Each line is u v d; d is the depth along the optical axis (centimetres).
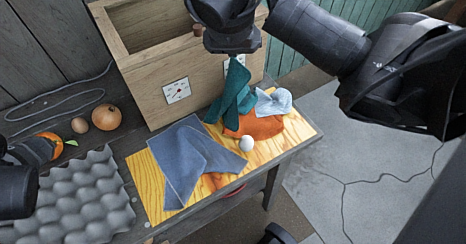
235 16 37.8
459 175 7.4
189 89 72.0
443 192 7.2
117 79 90.0
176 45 60.4
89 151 69.5
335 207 137.3
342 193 141.3
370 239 128.1
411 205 136.6
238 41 46.5
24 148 43.3
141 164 71.3
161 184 67.9
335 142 159.2
